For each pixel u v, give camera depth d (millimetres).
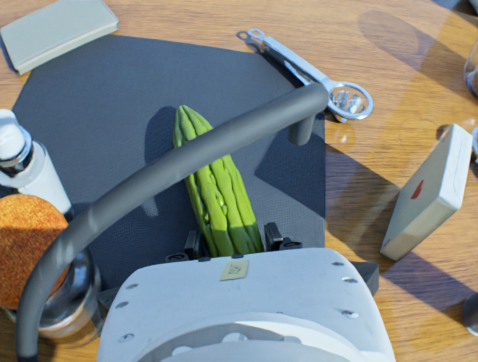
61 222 172
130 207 64
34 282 65
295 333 92
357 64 401
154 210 291
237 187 268
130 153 311
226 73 365
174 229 286
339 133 352
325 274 151
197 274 162
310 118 76
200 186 269
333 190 322
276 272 155
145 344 110
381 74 399
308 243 294
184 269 173
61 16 367
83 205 284
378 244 304
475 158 353
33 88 330
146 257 273
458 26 478
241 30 401
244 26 405
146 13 398
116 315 135
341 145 345
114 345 114
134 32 381
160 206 293
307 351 80
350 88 381
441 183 229
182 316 124
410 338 269
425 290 290
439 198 225
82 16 370
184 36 386
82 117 321
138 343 112
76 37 354
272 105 64
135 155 311
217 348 80
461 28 477
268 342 81
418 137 364
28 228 167
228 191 262
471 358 265
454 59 437
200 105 343
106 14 375
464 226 323
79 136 312
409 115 376
